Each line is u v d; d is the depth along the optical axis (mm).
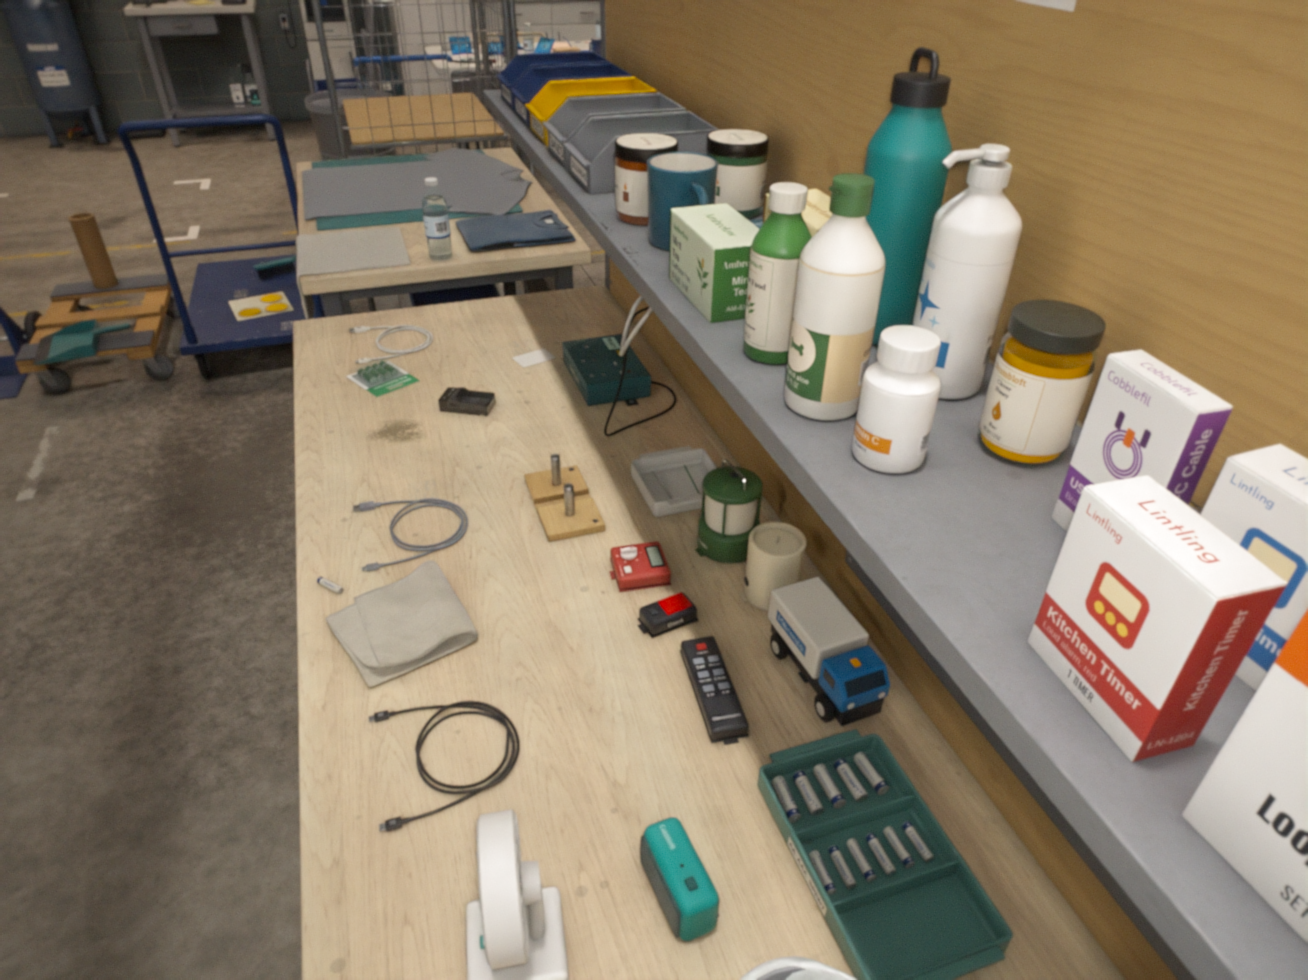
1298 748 362
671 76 1457
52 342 3378
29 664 2280
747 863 888
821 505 654
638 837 909
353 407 1616
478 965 784
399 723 1025
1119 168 647
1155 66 604
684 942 821
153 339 3463
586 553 1283
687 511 1371
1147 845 414
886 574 581
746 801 946
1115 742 461
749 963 806
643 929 831
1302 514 448
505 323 1922
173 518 2794
